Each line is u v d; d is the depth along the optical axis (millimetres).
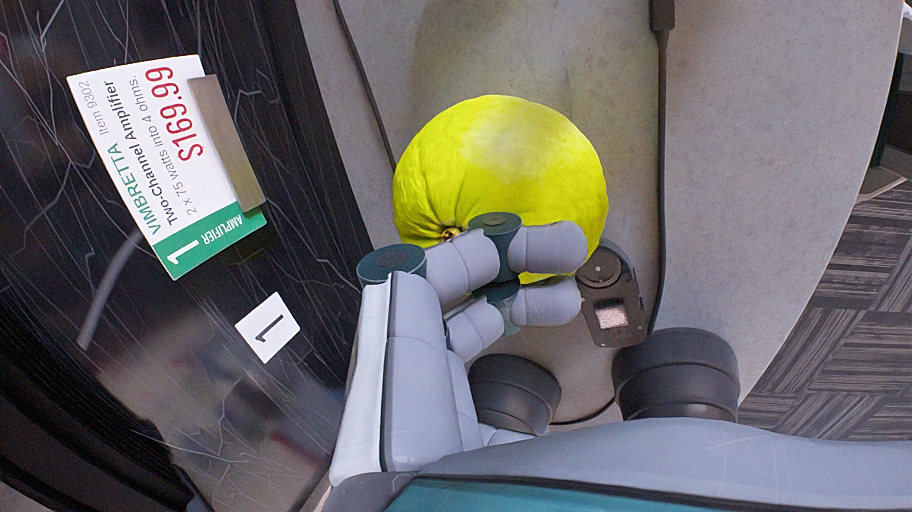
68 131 68
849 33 63
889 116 324
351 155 210
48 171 64
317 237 200
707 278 154
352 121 193
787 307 138
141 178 90
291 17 154
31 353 53
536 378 247
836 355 847
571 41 120
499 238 70
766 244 128
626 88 122
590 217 103
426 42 145
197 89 102
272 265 168
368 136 195
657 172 137
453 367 62
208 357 131
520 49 131
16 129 51
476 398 247
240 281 149
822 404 985
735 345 168
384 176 209
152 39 89
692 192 134
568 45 122
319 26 159
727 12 85
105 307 87
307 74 175
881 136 354
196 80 101
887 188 395
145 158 90
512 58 135
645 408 162
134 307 98
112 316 89
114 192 88
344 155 213
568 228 69
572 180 95
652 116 124
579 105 136
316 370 202
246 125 143
